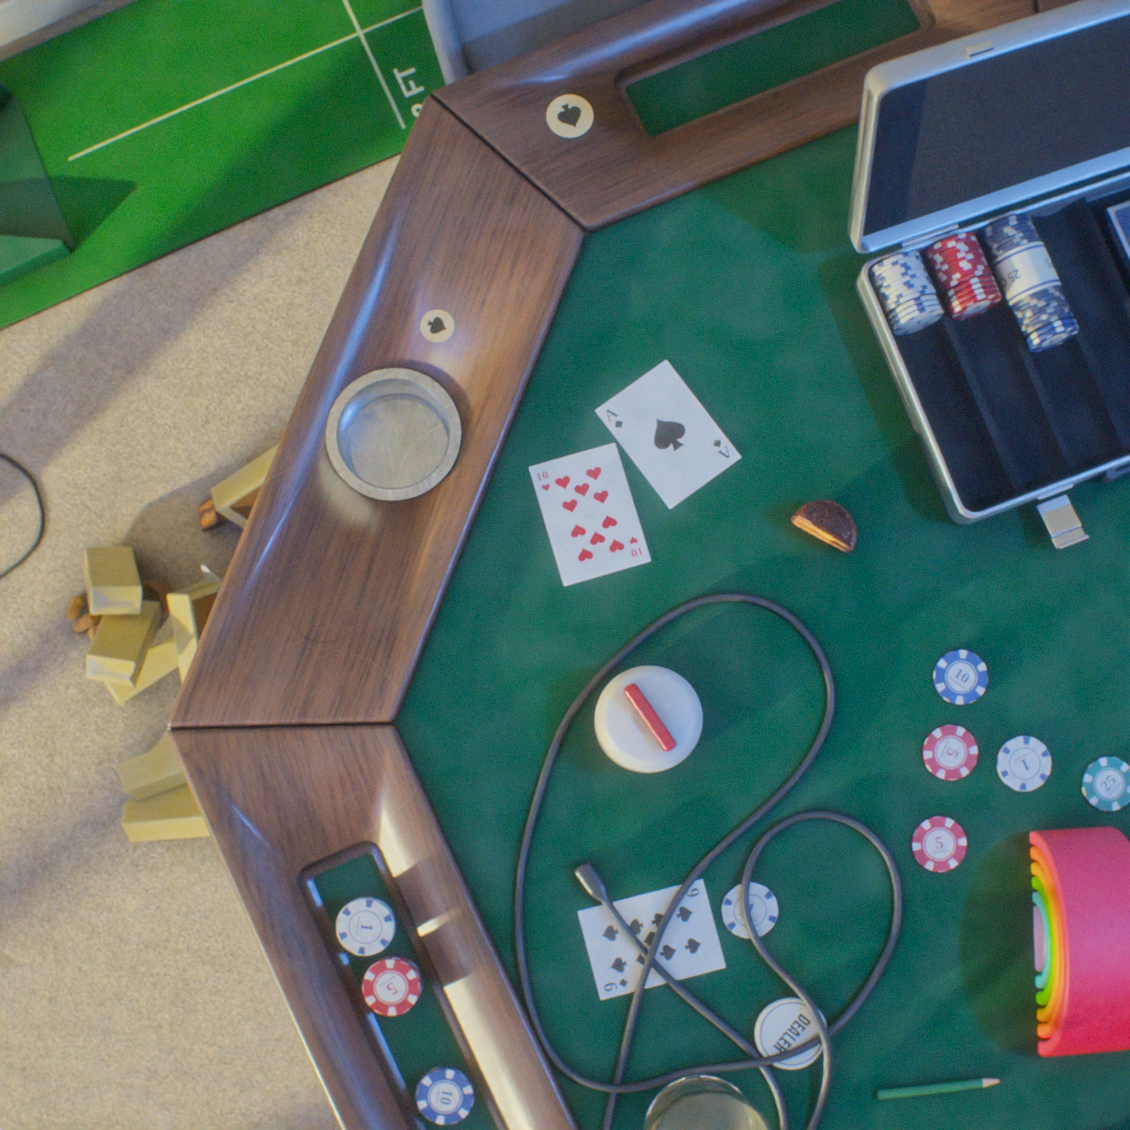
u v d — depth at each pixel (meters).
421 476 1.270
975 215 1.225
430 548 1.215
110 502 1.989
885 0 1.301
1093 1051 1.155
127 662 1.827
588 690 1.206
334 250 2.039
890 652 1.219
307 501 1.219
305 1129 1.885
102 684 1.957
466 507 1.220
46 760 1.943
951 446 1.231
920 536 1.232
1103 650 1.222
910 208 1.206
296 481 1.221
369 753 1.193
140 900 1.920
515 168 1.263
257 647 1.203
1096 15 1.048
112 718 1.951
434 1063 1.176
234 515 1.946
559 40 1.276
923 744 1.210
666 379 1.246
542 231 1.252
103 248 2.030
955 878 1.196
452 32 1.342
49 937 1.912
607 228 1.263
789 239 1.264
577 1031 1.176
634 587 1.223
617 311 1.254
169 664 1.902
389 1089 1.158
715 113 1.283
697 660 1.216
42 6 2.030
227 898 1.923
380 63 2.070
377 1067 1.160
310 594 1.209
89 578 1.882
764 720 1.211
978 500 1.226
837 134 1.278
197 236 2.034
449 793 1.199
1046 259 1.219
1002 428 1.231
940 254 1.220
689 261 1.260
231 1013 1.903
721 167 1.262
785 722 1.211
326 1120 1.887
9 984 1.903
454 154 1.260
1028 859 1.198
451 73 1.375
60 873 1.923
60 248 1.994
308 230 2.043
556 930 1.186
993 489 1.226
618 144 1.263
